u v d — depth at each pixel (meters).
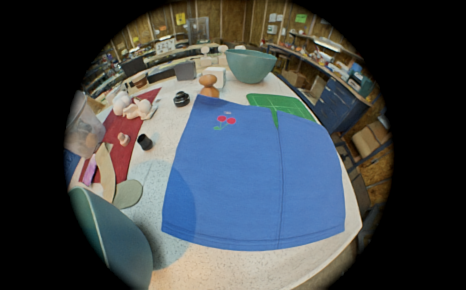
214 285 0.093
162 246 0.122
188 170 0.189
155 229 0.136
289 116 0.265
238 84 0.351
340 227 0.124
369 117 0.700
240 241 0.135
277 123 0.254
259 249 0.127
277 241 0.132
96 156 0.168
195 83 0.356
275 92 0.341
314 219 0.144
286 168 0.192
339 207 0.148
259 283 0.094
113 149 0.205
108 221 0.050
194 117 0.248
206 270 0.109
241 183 0.181
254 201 0.167
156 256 0.110
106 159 0.184
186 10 1.927
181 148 0.209
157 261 0.105
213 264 0.116
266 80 0.392
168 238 0.132
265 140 0.221
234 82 0.359
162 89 0.350
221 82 0.309
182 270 0.104
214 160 0.200
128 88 0.521
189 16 2.259
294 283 0.084
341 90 0.706
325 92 0.959
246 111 0.265
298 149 0.214
